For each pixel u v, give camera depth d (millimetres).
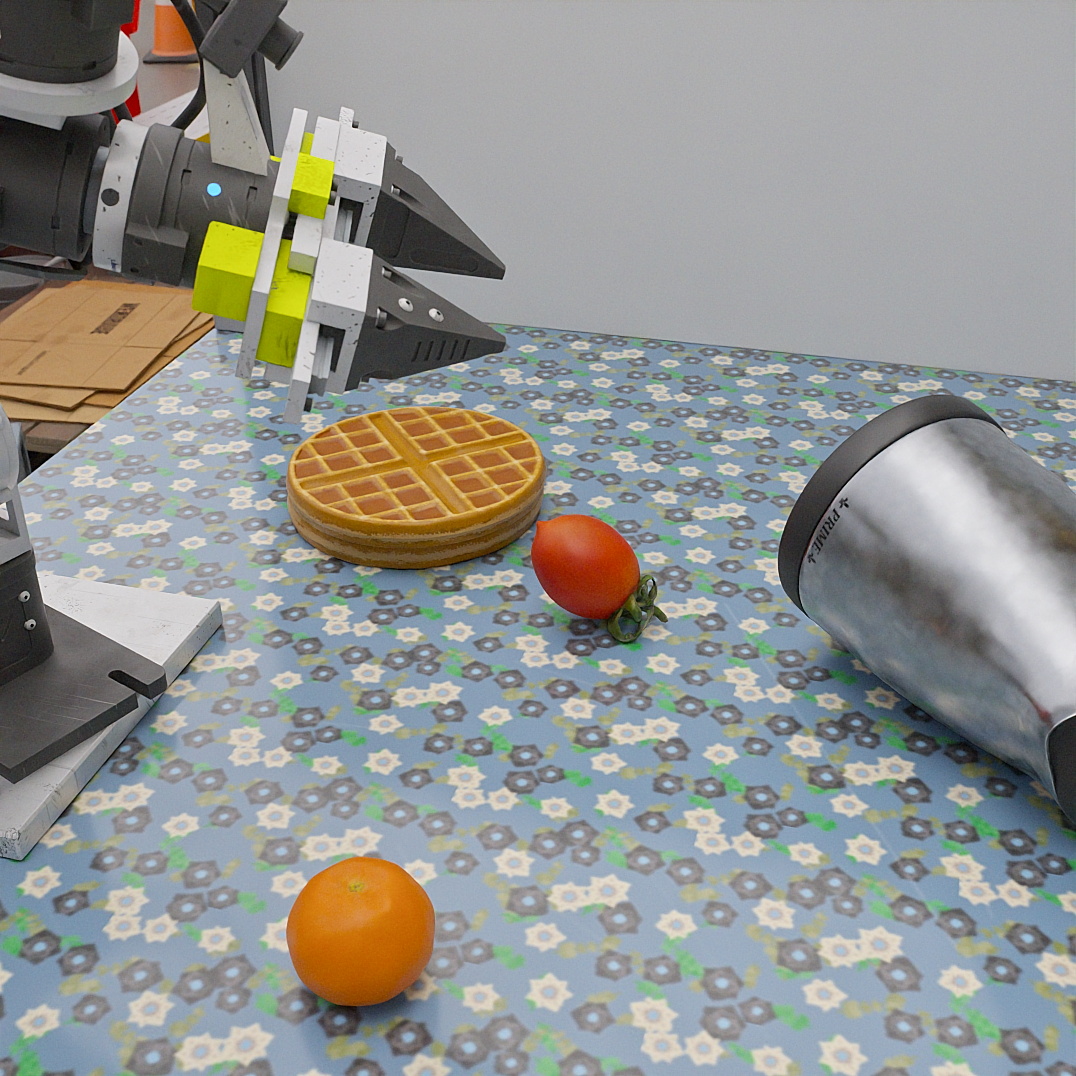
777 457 1029
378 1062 569
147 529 942
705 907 641
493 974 608
